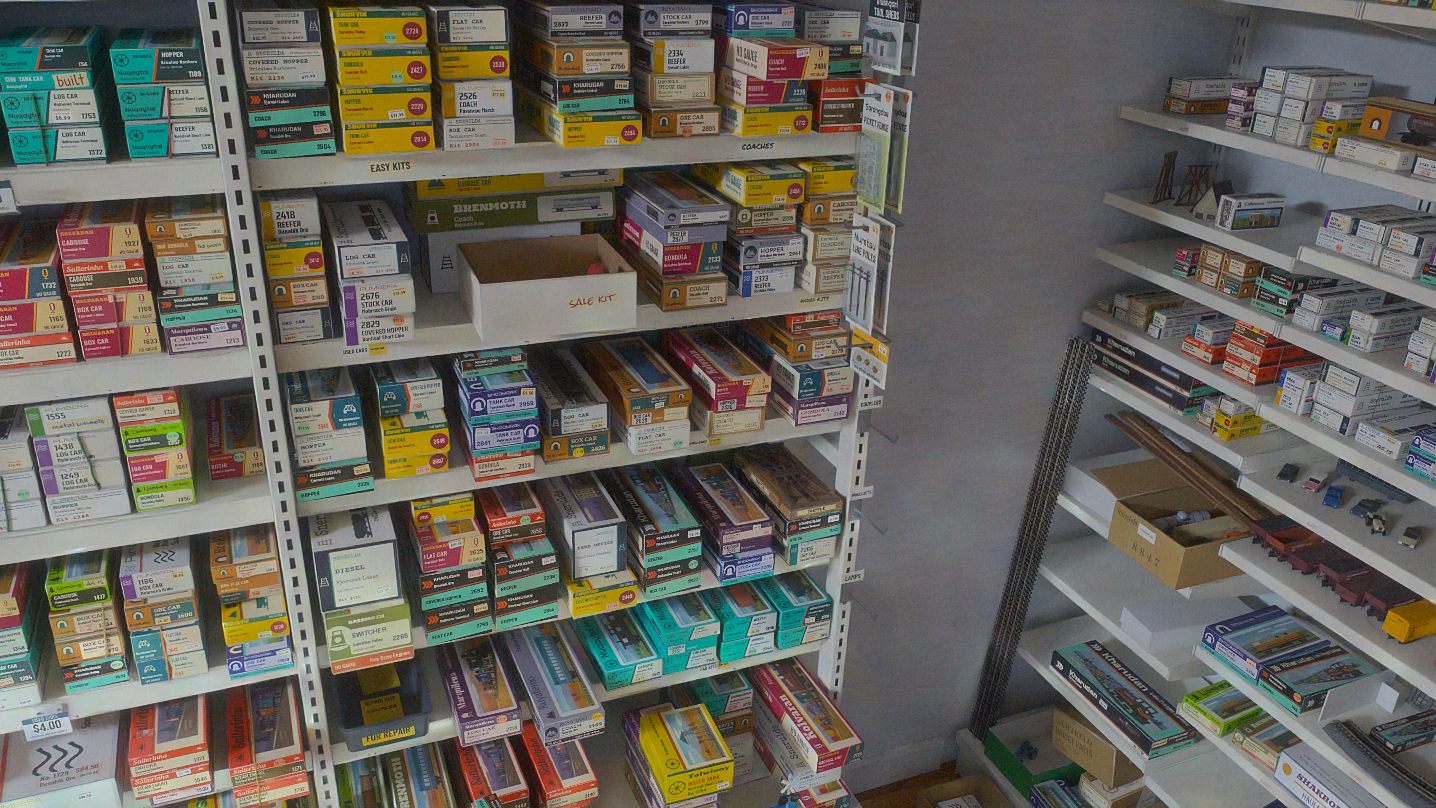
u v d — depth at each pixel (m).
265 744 1.431
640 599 1.642
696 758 1.612
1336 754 1.676
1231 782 2.007
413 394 1.378
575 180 1.466
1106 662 2.211
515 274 1.466
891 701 2.361
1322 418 1.645
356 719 1.579
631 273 1.341
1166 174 1.898
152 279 1.254
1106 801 2.146
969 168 1.889
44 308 1.181
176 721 1.413
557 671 1.633
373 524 1.409
